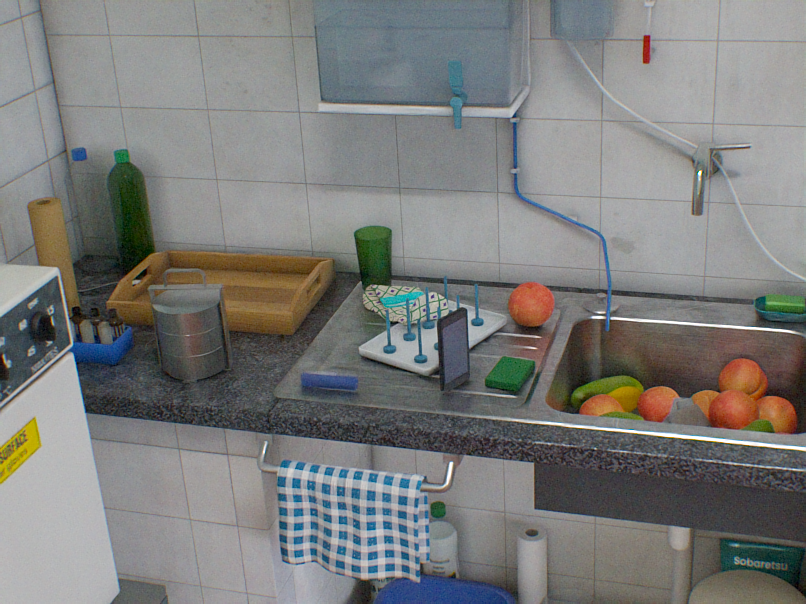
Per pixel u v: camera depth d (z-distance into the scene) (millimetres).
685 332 2157
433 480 2625
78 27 2401
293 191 2419
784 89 2056
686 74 2093
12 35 2328
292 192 2420
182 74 2378
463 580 2525
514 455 1833
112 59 2410
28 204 2225
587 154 2207
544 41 2141
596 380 2166
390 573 1943
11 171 2357
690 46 2071
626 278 2290
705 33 2054
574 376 2194
